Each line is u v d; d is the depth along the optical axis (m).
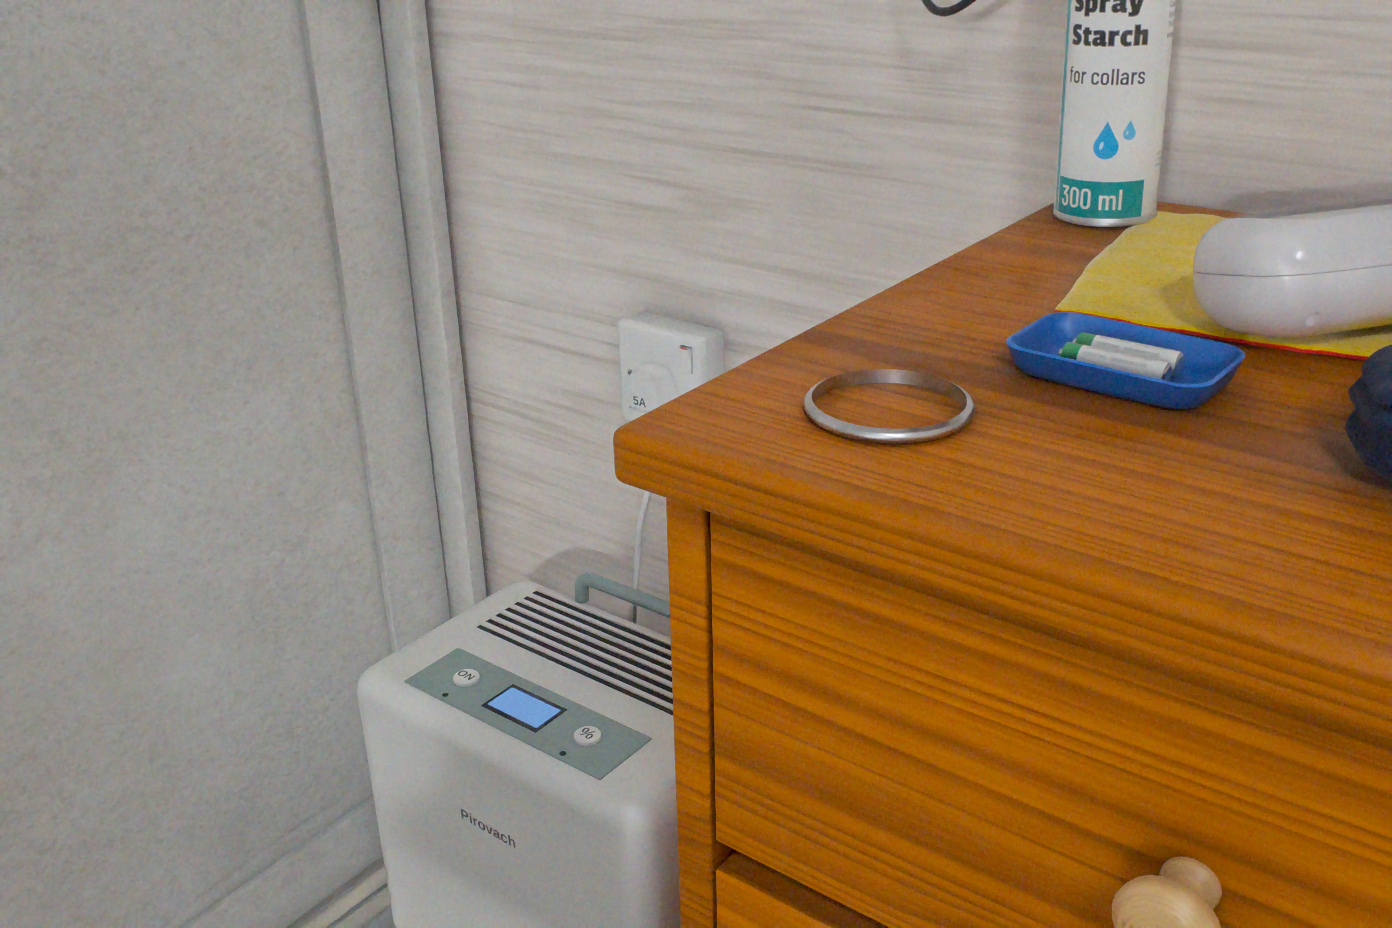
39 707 1.050
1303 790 0.400
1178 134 0.792
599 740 0.943
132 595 1.092
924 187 0.908
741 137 0.986
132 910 1.172
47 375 0.987
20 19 0.909
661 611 1.057
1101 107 0.709
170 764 1.166
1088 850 0.459
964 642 0.459
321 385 1.195
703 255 1.049
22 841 1.068
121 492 1.061
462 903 1.047
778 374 0.550
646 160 1.050
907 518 0.435
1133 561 0.405
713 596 0.528
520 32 1.083
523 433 1.263
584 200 1.106
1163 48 0.700
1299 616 0.375
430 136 1.167
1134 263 0.666
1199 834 0.428
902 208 0.924
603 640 1.061
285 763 1.274
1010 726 0.460
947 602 0.457
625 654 1.038
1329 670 0.363
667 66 1.004
